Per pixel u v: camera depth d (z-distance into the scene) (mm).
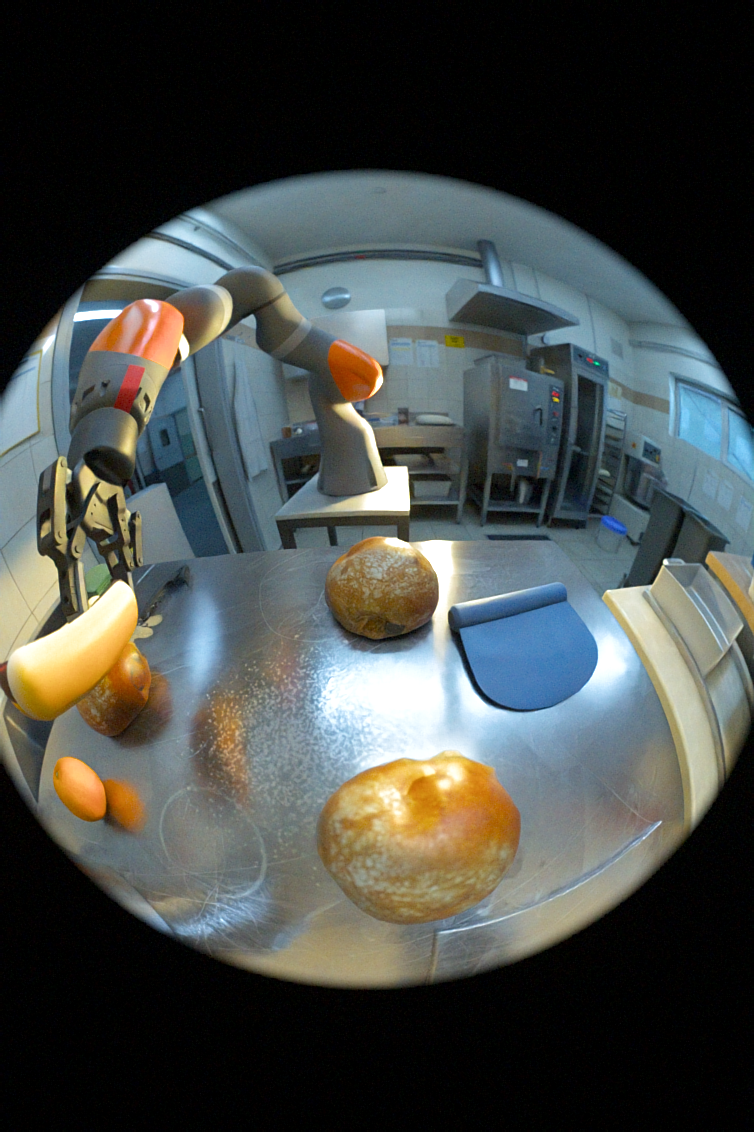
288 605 251
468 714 150
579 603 213
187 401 998
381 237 743
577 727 120
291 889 59
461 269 1013
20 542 172
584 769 94
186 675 183
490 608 196
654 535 835
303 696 171
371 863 50
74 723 109
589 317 927
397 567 191
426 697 164
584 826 60
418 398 2065
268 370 1589
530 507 2031
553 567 264
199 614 247
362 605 190
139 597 282
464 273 1046
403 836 58
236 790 111
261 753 135
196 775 114
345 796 83
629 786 64
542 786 97
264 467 1654
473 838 53
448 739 138
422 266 1058
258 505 1708
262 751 136
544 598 200
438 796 74
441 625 215
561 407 1357
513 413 1443
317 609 243
